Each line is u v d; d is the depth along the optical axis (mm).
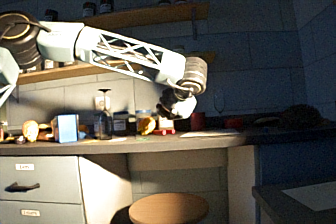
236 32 1269
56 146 699
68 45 460
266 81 1247
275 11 1249
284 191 539
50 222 722
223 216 1250
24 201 736
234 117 1241
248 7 1265
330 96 987
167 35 1306
